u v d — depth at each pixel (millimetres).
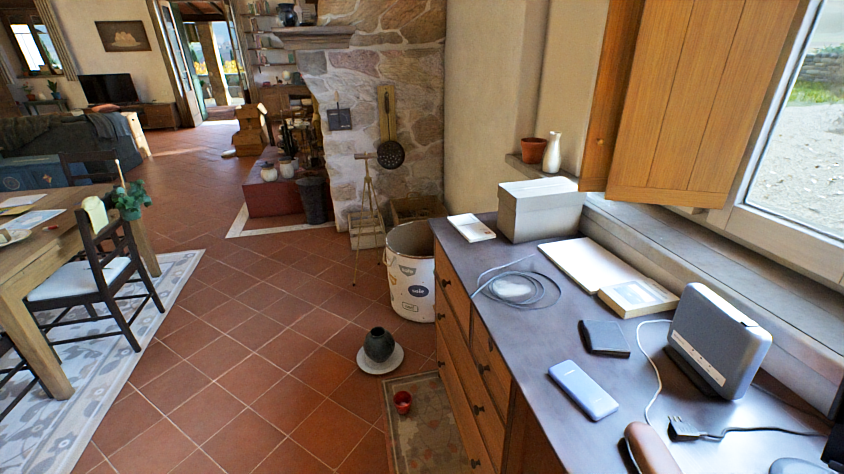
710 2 890
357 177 3405
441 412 1817
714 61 935
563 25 1665
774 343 818
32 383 1839
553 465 762
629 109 1037
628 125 1055
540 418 757
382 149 3290
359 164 3355
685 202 1096
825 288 916
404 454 1637
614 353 896
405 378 2007
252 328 2406
